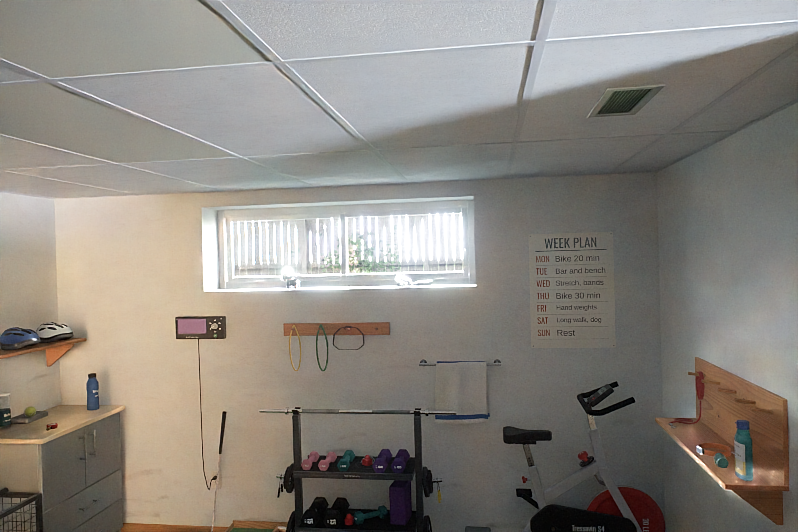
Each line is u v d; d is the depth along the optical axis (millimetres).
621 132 2424
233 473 4056
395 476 3464
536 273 3749
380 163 3043
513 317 3774
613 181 3677
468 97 1831
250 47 1355
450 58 1468
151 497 4145
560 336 3731
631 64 1551
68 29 1225
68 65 1443
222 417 4026
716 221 2718
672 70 1612
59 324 3991
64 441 3576
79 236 4200
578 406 3723
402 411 3594
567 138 2519
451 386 3758
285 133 2271
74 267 4209
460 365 3740
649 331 3657
